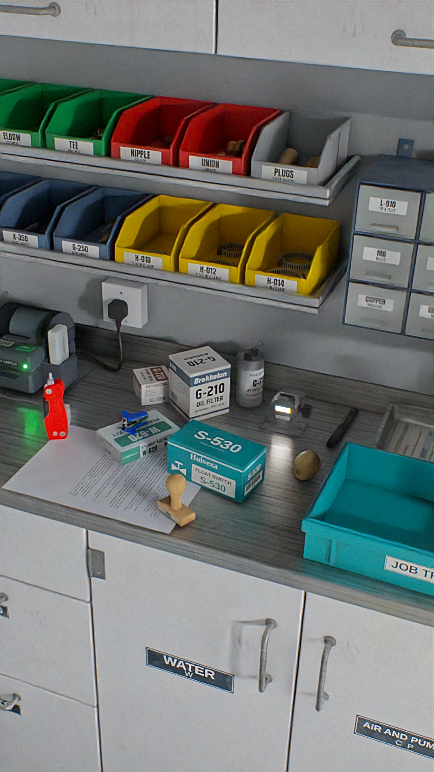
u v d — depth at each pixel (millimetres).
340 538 1207
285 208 1497
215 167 1302
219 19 1106
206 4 1103
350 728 1351
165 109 1485
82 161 1362
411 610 1183
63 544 1395
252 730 1439
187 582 1332
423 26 1024
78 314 1767
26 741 1705
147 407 1615
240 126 1450
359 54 1064
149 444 1466
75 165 1369
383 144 1386
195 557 1285
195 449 1374
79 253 1463
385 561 1201
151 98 1476
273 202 1500
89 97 1482
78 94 1474
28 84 1532
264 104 1426
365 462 1398
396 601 1188
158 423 1514
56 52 1517
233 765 1502
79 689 1561
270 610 1295
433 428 1571
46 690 1604
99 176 1601
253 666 1366
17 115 1494
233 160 1285
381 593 1200
